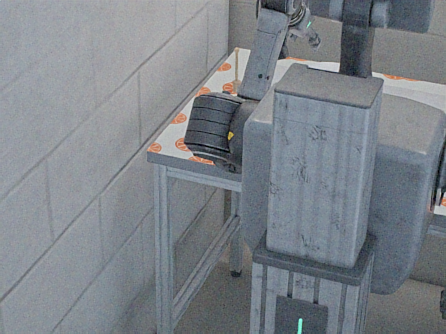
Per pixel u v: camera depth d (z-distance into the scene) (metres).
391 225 1.545
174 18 2.395
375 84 1.392
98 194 2.202
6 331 1.938
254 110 1.588
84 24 1.973
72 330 2.224
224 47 2.772
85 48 1.999
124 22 2.142
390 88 2.434
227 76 2.475
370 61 1.551
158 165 2.199
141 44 2.248
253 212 1.624
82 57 1.995
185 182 2.706
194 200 2.806
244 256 3.029
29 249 1.956
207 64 2.674
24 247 1.935
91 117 2.089
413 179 1.492
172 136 2.227
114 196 2.285
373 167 1.476
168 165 2.174
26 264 1.957
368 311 2.824
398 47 2.610
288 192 1.452
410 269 1.576
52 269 2.068
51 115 1.926
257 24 1.999
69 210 2.085
